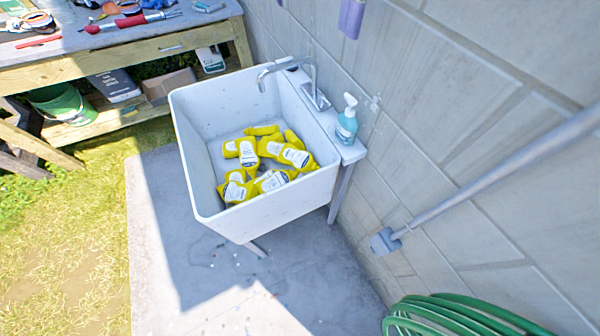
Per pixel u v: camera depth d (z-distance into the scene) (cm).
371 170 69.1
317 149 80.4
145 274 124.1
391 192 63.3
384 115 52.2
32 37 108.1
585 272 28.0
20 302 118.5
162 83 171.0
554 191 27.5
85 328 112.0
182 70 174.7
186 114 89.4
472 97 32.0
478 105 31.7
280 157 87.8
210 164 95.8
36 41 103.8
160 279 122.6
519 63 25.7
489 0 25.9
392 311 69.6
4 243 135.2
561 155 25.5
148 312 114.5
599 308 28.3
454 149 38.4
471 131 34.2
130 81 157.8
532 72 25.0
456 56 31.8
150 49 118.9
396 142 52.1
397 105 46.8
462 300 47.4
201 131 100.8
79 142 173.5
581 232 26.7
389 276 91.7
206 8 118.2
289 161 86.7
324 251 129.6
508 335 35.5
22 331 111.6
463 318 41.6
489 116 31.1
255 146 91.8
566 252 29.0
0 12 121.8
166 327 111.0
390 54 43.0
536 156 25.4
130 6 110.0
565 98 23.6
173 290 119.7
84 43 105.3
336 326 110.4
